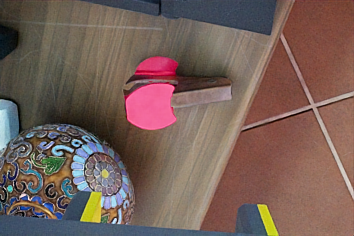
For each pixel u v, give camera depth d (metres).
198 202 0.452
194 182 0.447
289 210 1.102
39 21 0.431
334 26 0.962
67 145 0.405
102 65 0.431
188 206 0.456
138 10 0.385
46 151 0.402
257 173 1.091
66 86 0.445
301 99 1.020
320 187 1.070
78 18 0.423
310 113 1.025
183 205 0.457
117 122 0.445
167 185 0.454
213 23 0.373
